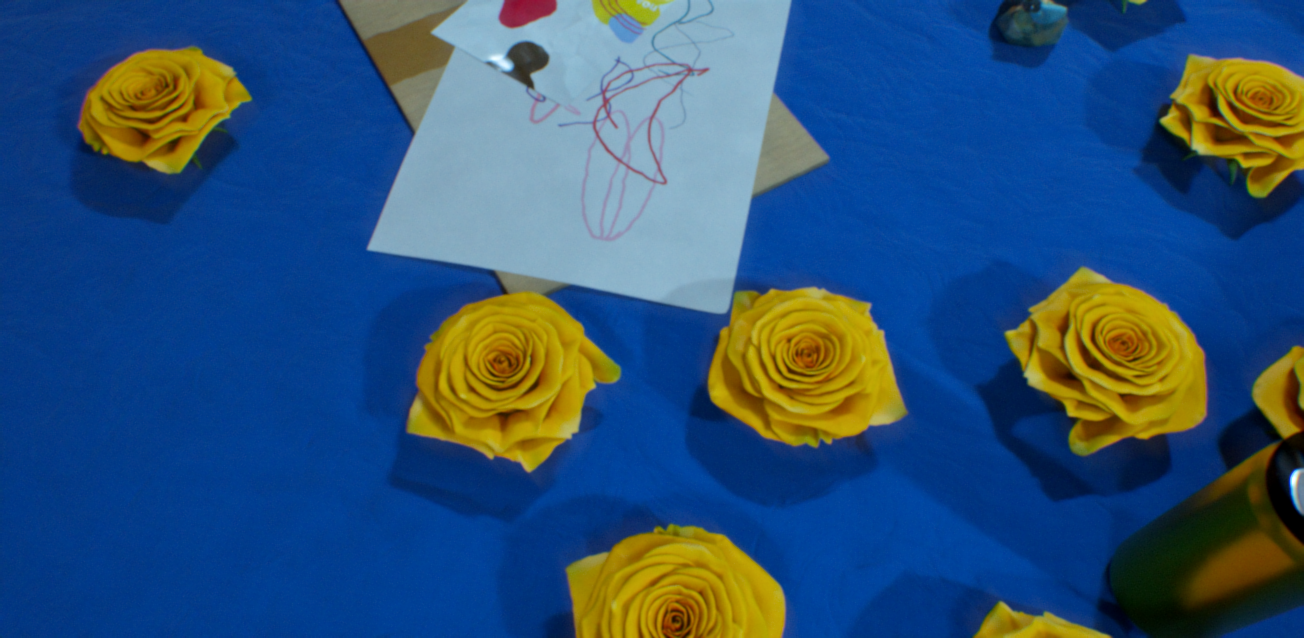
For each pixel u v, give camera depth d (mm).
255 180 549
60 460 459
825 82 591
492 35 605
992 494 452
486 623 420
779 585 399
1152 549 388
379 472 456
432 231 527
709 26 610
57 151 560
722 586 379
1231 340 496
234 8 624
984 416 473
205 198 542
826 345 440
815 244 527
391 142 564
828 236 530
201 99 532
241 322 500
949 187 548
